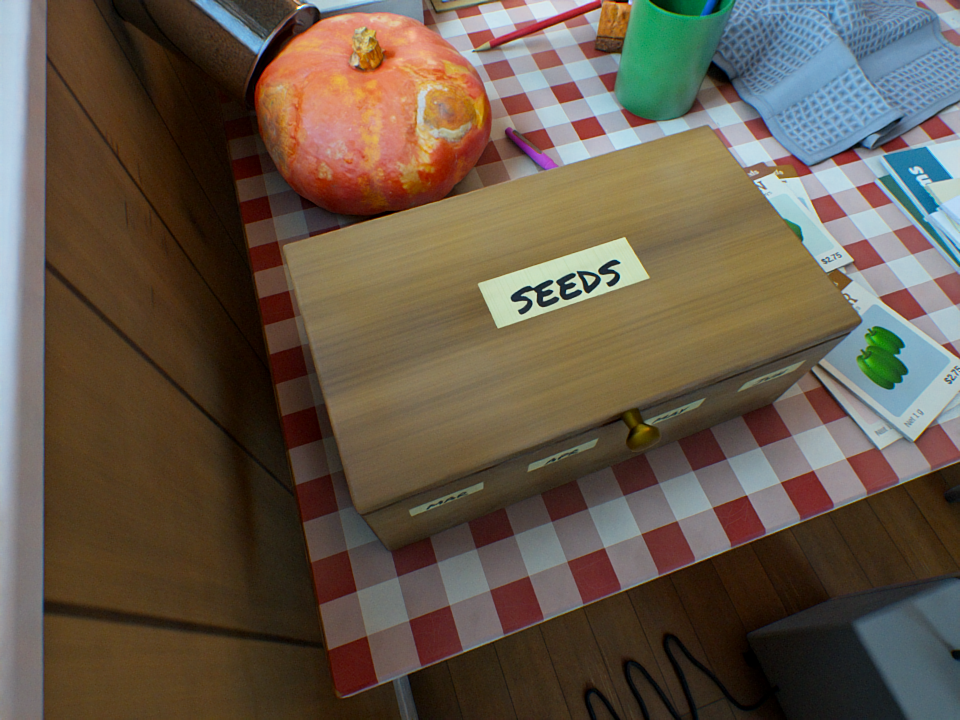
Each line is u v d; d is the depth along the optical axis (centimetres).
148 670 23.8
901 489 114.7
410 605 35.3
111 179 35.5
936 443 40.4
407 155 42.1
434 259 33.5
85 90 35.6
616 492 38.6
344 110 41.4
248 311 63.7
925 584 77.9
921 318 45.1
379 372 30.1
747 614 104.0
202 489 35.3
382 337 31.1
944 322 44.9
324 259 33.4
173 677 25.5
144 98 47.8
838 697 78.7
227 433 43.5
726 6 46.8
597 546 37.0
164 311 37.9
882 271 47.1
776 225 34.9
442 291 32.5
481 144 45.6
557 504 38.2
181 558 29.8
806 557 108.6
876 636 70.8
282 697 38.4
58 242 26.8
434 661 34.1
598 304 32.2
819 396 41.9
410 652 34.1
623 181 36.4
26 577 17.3
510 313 31.9
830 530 110.9
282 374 42.3
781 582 106.5
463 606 35.3
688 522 37.7
